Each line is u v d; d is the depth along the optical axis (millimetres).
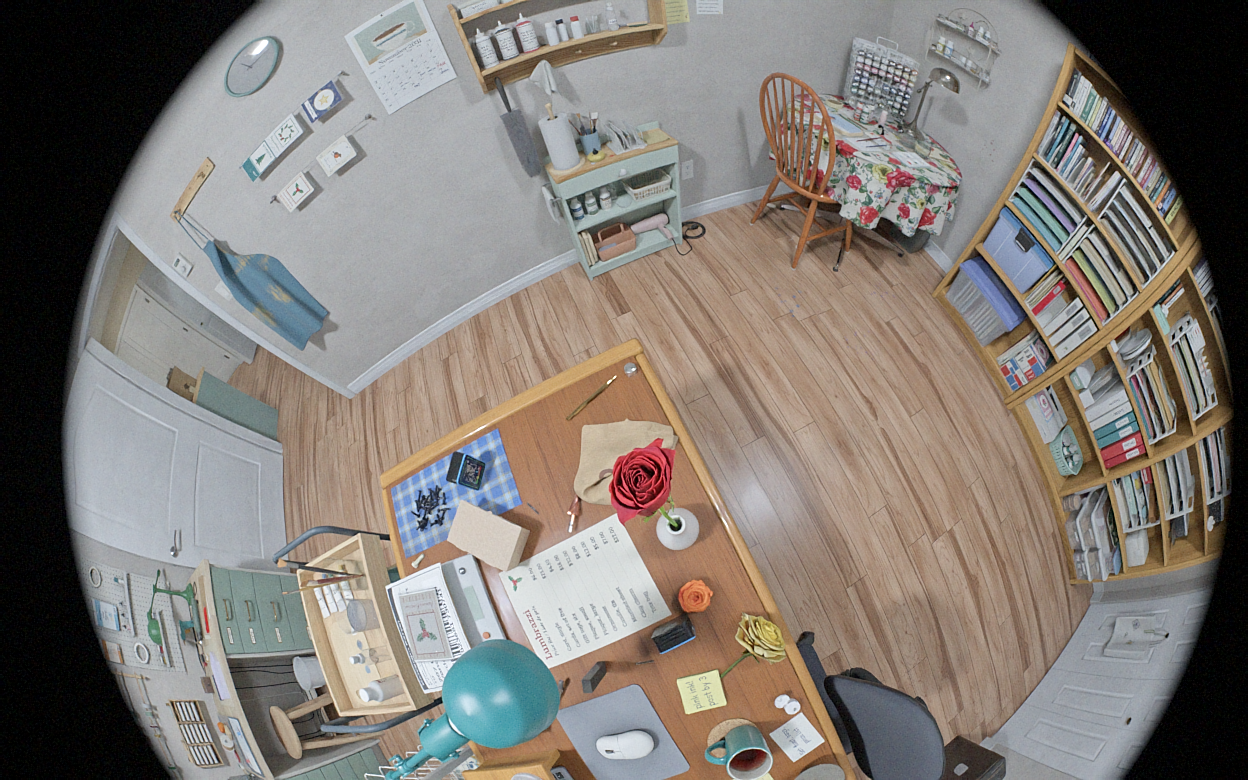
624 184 1428
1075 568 880
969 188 1094
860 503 1304
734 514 1357
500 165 1142
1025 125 490
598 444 706
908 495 1282
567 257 1784
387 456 1617
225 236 540
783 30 813
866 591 1192
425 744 235
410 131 799
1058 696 573
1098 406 686
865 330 1536
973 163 961
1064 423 1045
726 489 1390
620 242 1727
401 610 575
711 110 1230
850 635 1146
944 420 1353
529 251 1641
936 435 1338
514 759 507
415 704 511
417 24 411
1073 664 630
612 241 1699
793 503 1341
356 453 1653
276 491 1585
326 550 1493
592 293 1758
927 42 591
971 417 1335
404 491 733
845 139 1011
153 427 554
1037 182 614
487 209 1308
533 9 554
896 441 1358
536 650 603
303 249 901
